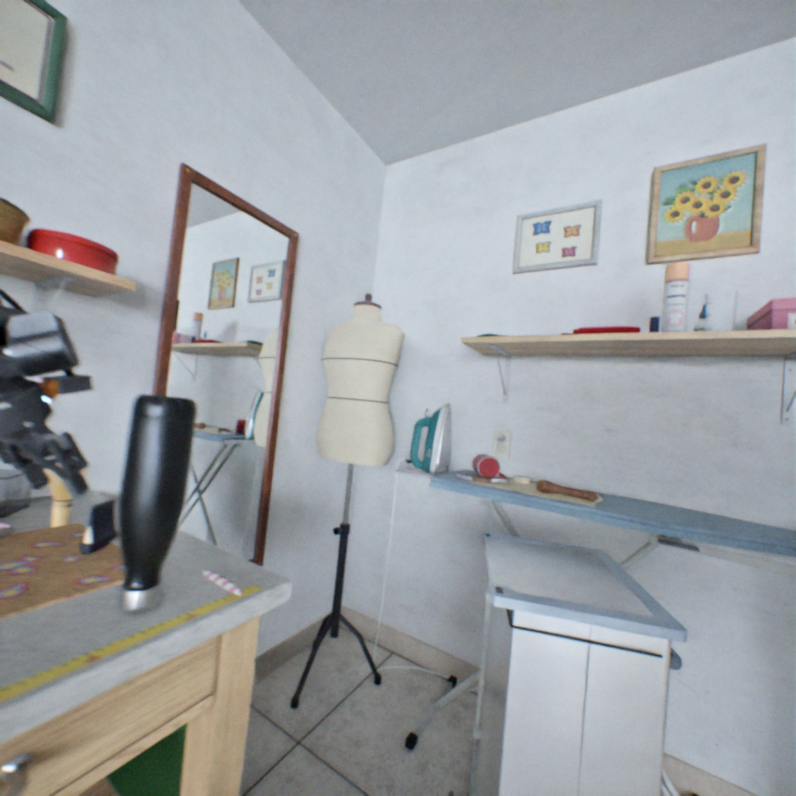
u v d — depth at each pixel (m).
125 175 0.962
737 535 0.876
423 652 1.596
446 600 1.573
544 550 0.921
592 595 0.697
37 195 0.824
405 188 1.858
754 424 1.121
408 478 1.715
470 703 1.408
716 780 1.093
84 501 0.851
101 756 0.399
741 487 1.124
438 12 1.171
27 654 0.368
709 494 1.161
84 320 0.909
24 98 0.783
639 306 1.299
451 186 1.724
